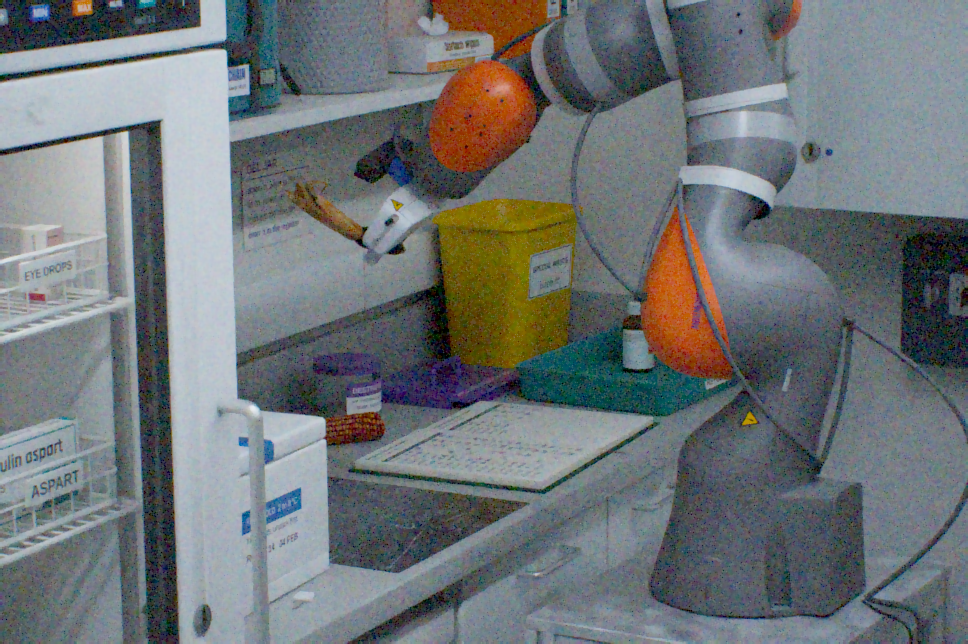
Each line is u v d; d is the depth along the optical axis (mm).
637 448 3702
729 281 3030
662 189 4285
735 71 3092
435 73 3957
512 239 4146
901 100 3754
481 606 3317
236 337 3749
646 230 4314
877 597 3139
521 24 4158
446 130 3346
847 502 3082
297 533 3033
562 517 3454
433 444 3675
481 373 4125
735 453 3069
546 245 4214
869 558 3302
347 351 4083
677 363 3070
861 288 4150
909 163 3766
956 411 3052
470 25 4208
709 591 3075
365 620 2998
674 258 3062
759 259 3047
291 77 3543
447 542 3231
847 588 3109
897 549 4205
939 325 4003
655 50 3223
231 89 3339
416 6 4229
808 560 3068
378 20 3697
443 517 3346
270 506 2968
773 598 3087
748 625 3036
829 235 4159
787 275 3038
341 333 4062
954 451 4126
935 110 3732
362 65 3698
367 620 3002
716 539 3078
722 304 3025
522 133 3346
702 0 3089
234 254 3807
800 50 3814
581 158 4346
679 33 3120
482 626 3325
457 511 3374
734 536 3070
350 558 3166
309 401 3992
